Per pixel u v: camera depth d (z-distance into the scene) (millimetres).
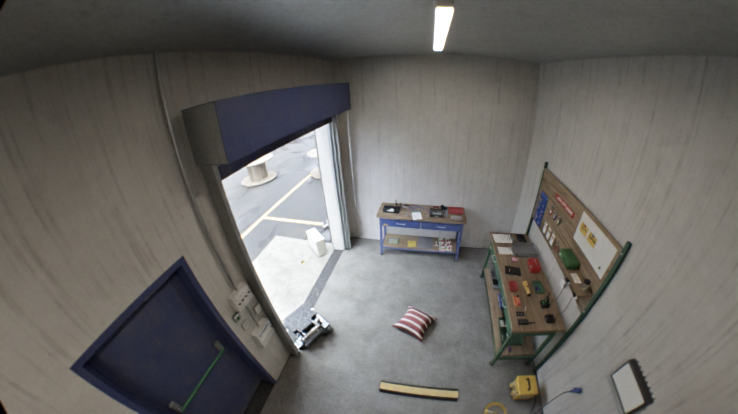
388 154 3925
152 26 585
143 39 660
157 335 1153
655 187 946
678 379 492
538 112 2888
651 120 935
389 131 3728
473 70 2958
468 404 1982
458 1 870
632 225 1161
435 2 810
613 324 1178
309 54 2464
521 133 3206
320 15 1068
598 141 1589
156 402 993
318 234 4479
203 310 1590
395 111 3546
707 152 534
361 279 3896
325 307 3390
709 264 504
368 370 2489
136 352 962
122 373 821
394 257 4345
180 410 1121
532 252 2841
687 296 607
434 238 4419
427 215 3907
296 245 4777
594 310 1454
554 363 1832
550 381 1786
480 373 2292
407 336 2895
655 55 770
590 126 1693
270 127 1659
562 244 2159
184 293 1447
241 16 836
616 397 658
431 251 4148
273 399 2100
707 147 531
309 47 2014
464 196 3964
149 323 1109
